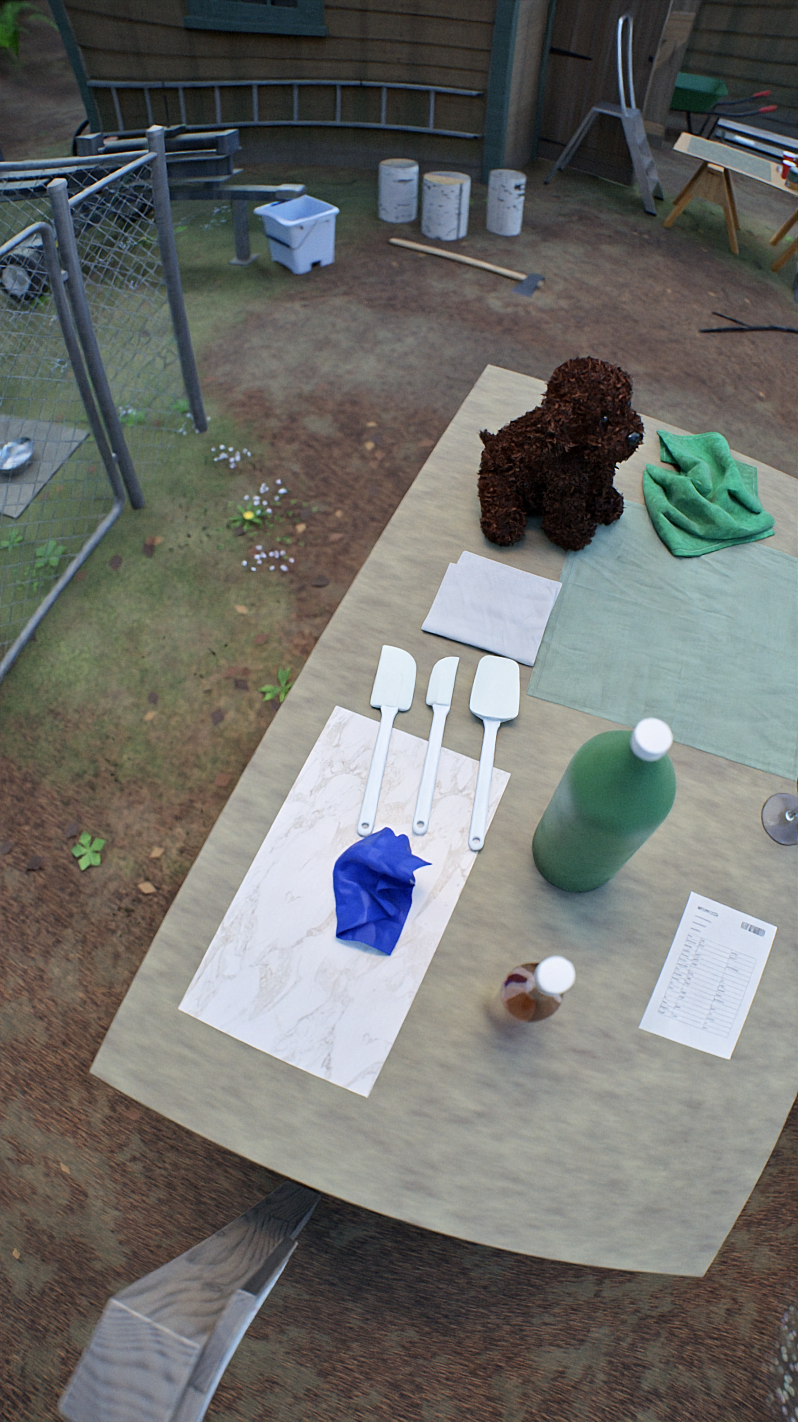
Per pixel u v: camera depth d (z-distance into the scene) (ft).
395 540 3.695
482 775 3.130
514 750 3.216
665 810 2.329
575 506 3.442
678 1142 2.480
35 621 7.208
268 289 10.264
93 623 7.511
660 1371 4.239
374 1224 5.081
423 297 10.141
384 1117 2.551
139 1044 2.636
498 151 11.483
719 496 3.721
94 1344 1.386
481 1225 2.345
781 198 14.522
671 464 4.000
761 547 3.755
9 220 13.200
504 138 11.259
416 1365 4.307
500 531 3.580
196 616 7.554
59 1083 5.483
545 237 11.296
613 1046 2.674
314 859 2.987
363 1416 4.089
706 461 4.009
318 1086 2.599
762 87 17.238
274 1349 4.338
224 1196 5.137
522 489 3.579
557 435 3.058
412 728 3.253
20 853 6.409
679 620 3.523
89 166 8.947
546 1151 2.488
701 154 10.189
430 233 11.045
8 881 6.283
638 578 3.626
